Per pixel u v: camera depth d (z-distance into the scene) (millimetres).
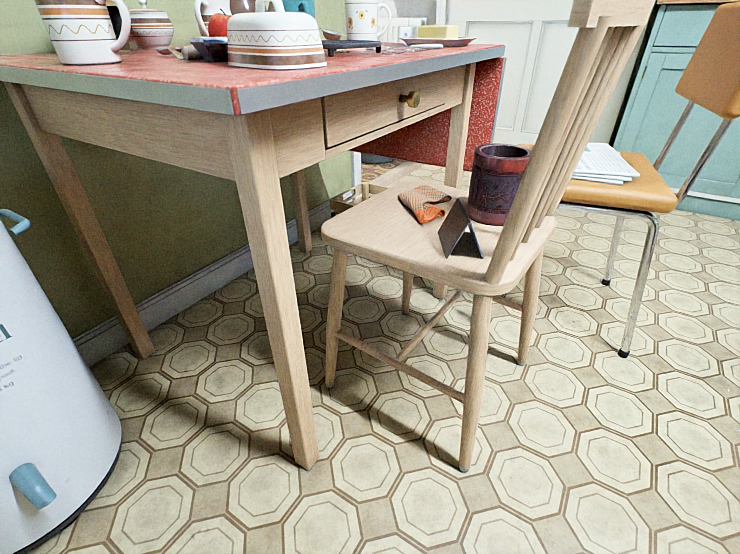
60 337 674
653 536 705
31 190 857
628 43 607
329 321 868
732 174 1741
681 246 1608
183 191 1168
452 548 692
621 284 1380
